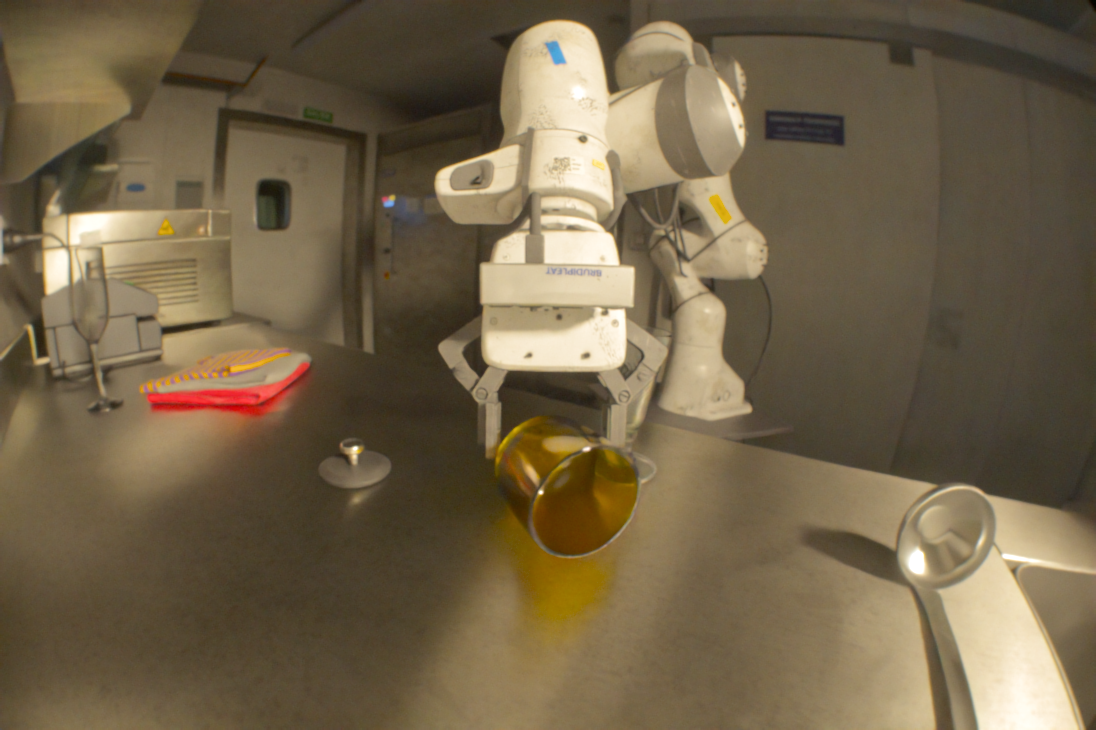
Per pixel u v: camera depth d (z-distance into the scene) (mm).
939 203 937
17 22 156
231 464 323
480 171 275
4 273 419
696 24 1251
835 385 1279
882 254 1102
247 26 1752
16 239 315
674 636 186
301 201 3206
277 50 2151
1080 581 123
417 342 3388
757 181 1298
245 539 232
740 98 536
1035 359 832
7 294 440
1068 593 130
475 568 239
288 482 310
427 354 3348
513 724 137
